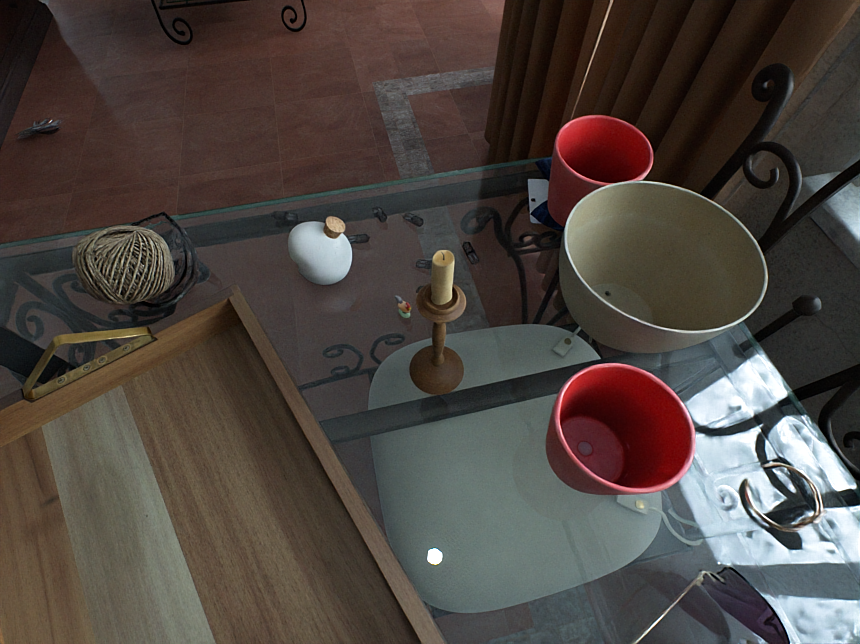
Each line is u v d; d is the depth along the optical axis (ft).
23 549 1.226
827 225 2.034
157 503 1.288
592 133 1.655
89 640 1.120
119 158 5.759
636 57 2.567
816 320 2.399
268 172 5.625
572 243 1.532
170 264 1.576
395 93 6.504
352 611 1.153
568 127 1.596
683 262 1.544
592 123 1.623
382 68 6.840
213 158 5.761
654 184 1.442
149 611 1.152
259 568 1.203
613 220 1.560
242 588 1.179
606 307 1.206
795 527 1.246
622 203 1.510
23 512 1.275
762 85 1.492
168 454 1.360
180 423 1.411
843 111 2.075
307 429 1.243
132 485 1.313
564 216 1.698
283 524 1.259
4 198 5.381
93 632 1.129
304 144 5.908
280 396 1.458
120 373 1.438
